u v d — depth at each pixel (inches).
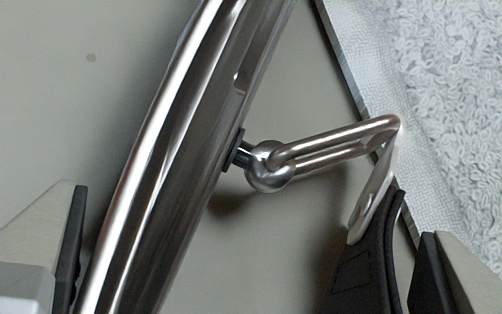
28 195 9.41
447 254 8.69
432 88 10.00
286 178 9.03
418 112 9.93
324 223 9.74
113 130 9.66
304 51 10.10
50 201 8.50
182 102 8.57
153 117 8.50
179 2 10.03
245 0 8.81
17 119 9.55
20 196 9.40
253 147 9.05
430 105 9.96
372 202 8.91
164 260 8.48
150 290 8.42
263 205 9.70
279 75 10.01
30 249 7.68
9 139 9.50
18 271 7.00
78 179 9.51
